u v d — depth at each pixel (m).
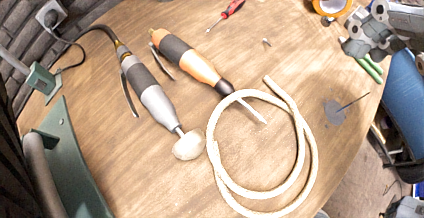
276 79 0.265
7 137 0.055
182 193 0.209
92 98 0.254
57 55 0.284
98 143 0.228
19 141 0.089
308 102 0.253
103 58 0.283
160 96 0.215
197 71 0.231
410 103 0.570
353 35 0.133
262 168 0.221
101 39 0.303
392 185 0.961
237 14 0.317
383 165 1.029
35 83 0.198
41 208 0.101
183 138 0.185
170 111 0.211
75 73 0.274
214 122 0.219
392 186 0.957
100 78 0.267
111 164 0.218
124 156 0.223
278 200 0.206
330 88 0.262
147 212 0.198
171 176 0.216
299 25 0.312
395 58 0.549
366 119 0.244
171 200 0.205
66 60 0.290
